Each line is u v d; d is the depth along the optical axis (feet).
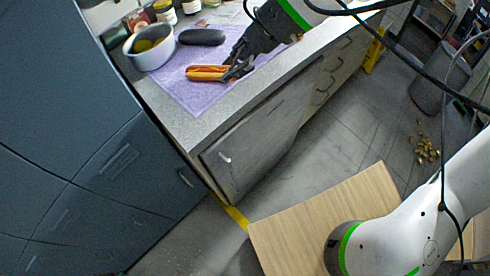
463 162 0.603
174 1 2.125
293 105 2.376
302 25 0.971
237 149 1.978
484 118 4.457
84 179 1.295
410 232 0.623
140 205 2.278
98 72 0.910
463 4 4.371
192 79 1.579
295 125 3.173
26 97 0.560
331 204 1.449
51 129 0.822
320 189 4.184
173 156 2.190
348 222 1.315
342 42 2.536
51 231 1.159
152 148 1.812
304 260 1.286
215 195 4.184
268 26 1.014
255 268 3.555
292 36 1.042
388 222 0.771
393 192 1.457
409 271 0.523
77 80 0.818
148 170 1.980
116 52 1.898
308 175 4.323
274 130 2.483
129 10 1.754
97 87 0.969
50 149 0.878
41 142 0.789
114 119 1.243
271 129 2.364
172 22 1.931
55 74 0.667
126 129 1.401
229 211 4.042
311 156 4.506
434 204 0.660
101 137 1.233
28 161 0.743
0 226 0.563
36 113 0.670
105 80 0.988
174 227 3.901
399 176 4.220
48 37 0.501
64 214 1.243
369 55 4.988
